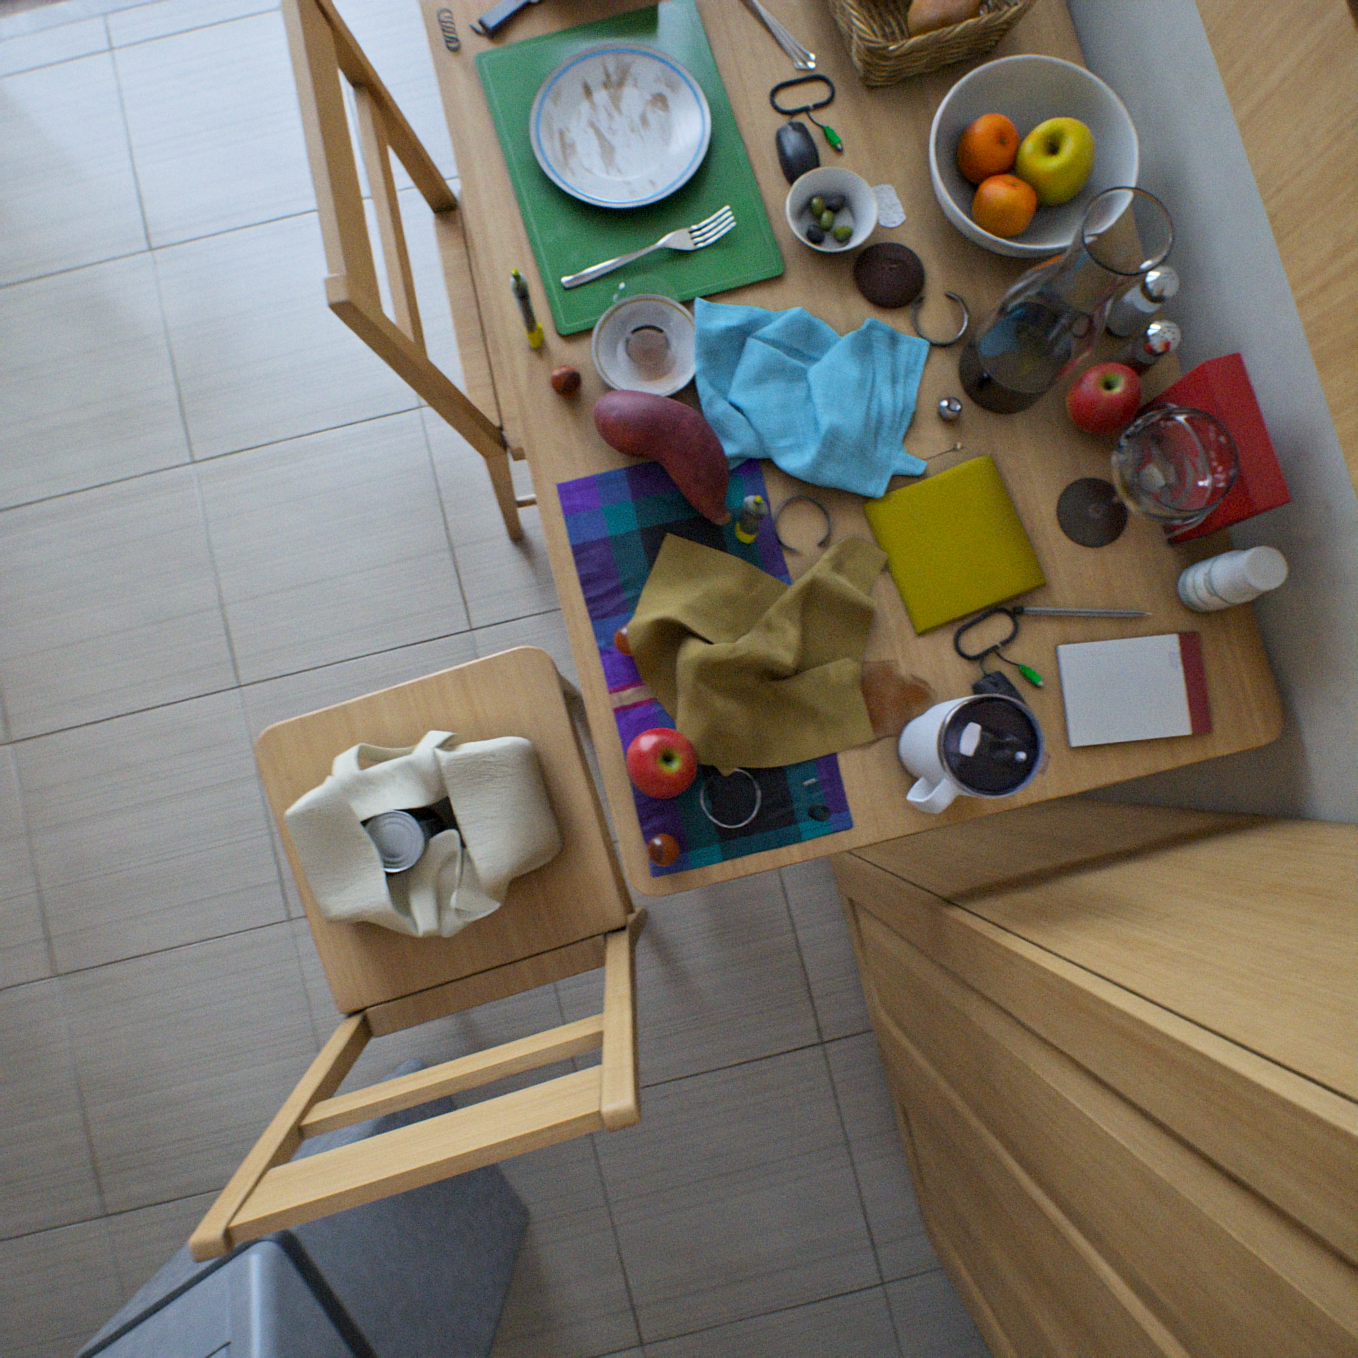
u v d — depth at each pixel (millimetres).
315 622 1646
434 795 1055
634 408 823
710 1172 1578
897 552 891
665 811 878
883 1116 1587
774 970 1604
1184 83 835
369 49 1729
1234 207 814
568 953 1153
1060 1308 830
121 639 1643
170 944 1603
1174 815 1091
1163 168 892
